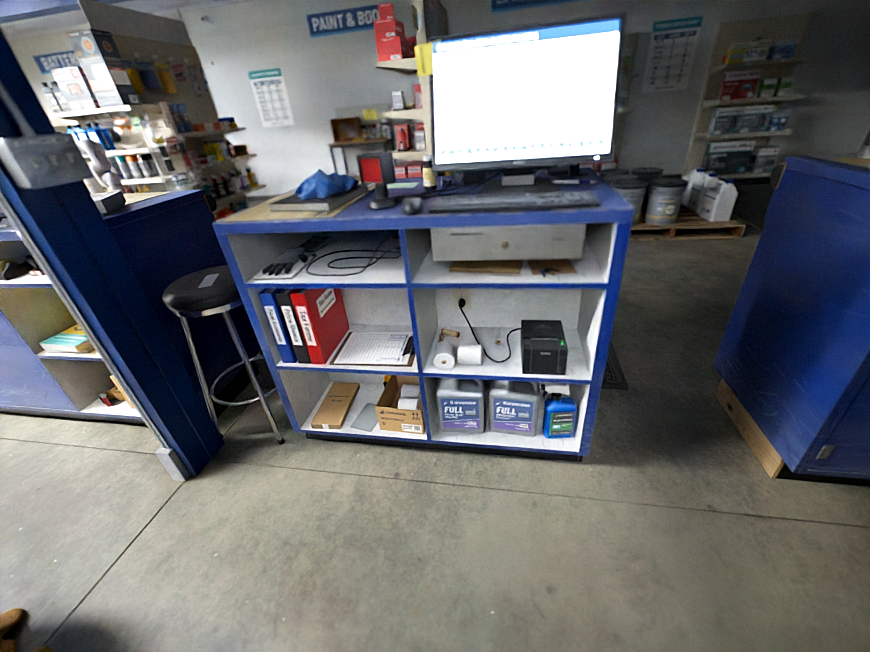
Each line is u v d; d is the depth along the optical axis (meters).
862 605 1.014
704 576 1.104
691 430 1.568
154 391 1.372
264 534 1.326
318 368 1.377
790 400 1.265
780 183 1.334
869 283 0.996
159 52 3.871
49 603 1.187
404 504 1.382
